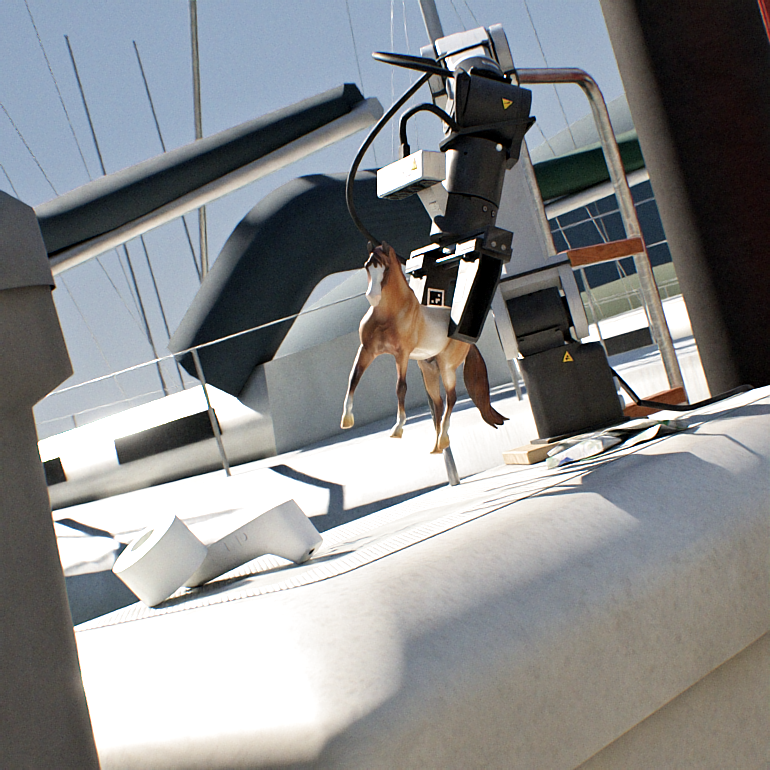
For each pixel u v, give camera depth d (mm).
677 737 1120
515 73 1670
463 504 1324
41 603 740
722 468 1317
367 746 871
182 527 1217
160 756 962
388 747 870
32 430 758
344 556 1160
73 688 749
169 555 1198
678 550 1159
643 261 2607
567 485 1255
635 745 1075
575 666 1008
